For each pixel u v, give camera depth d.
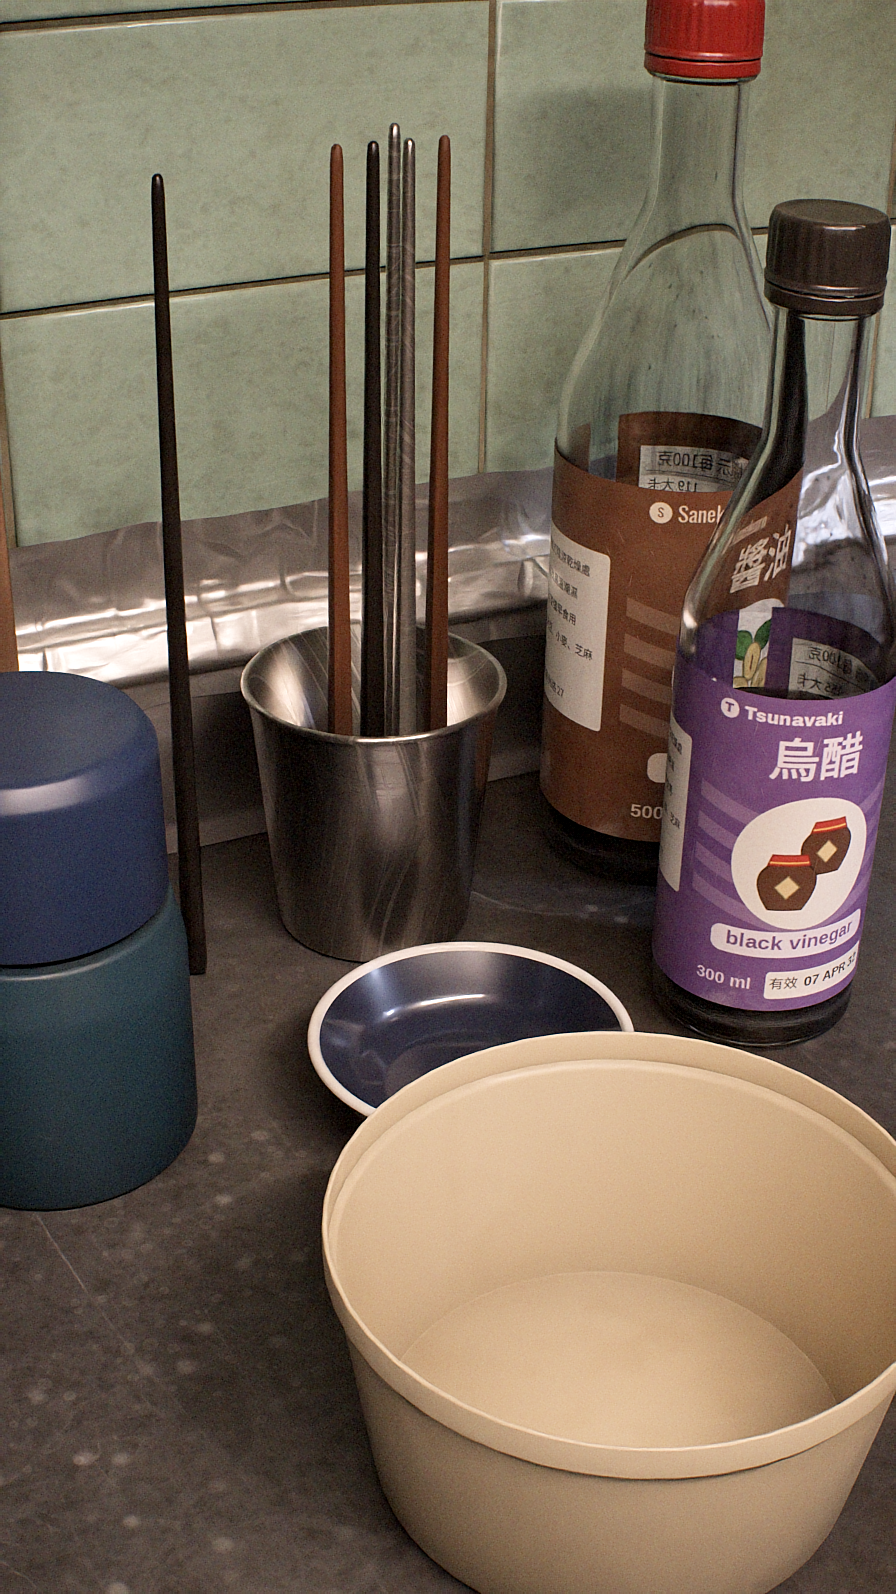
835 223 0.445
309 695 0.598
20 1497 0.406
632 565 0.564
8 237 0.528
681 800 0.523
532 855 0.635
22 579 0.578
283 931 0.595
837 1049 0.548
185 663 0.524
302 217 0.564
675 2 0.504
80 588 0.588
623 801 0.602
